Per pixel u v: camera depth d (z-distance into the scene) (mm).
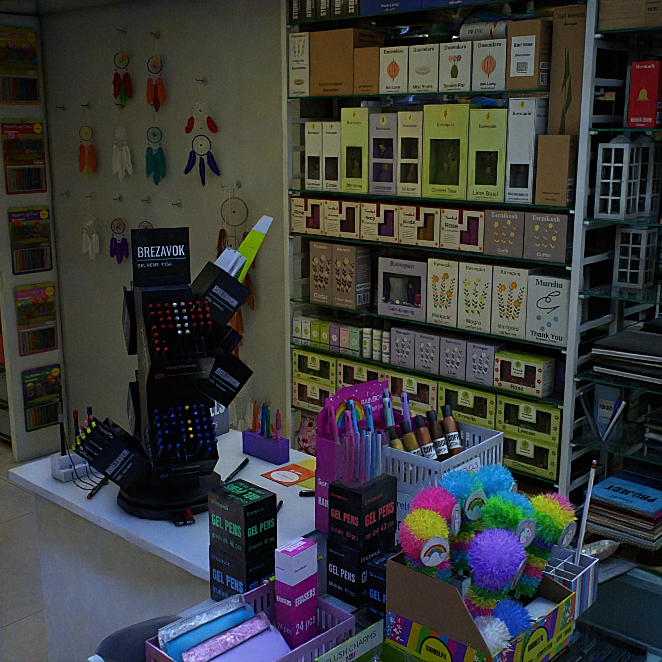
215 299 1957
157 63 3807
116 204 4242
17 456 4692
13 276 4522
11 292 4527
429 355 2989
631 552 2747
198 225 3858
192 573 1787
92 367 4627
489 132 2692
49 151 4560
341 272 3190
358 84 2999
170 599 1939
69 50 4291
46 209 4591
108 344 4490
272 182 3508
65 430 4883
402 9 2829
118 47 4029
